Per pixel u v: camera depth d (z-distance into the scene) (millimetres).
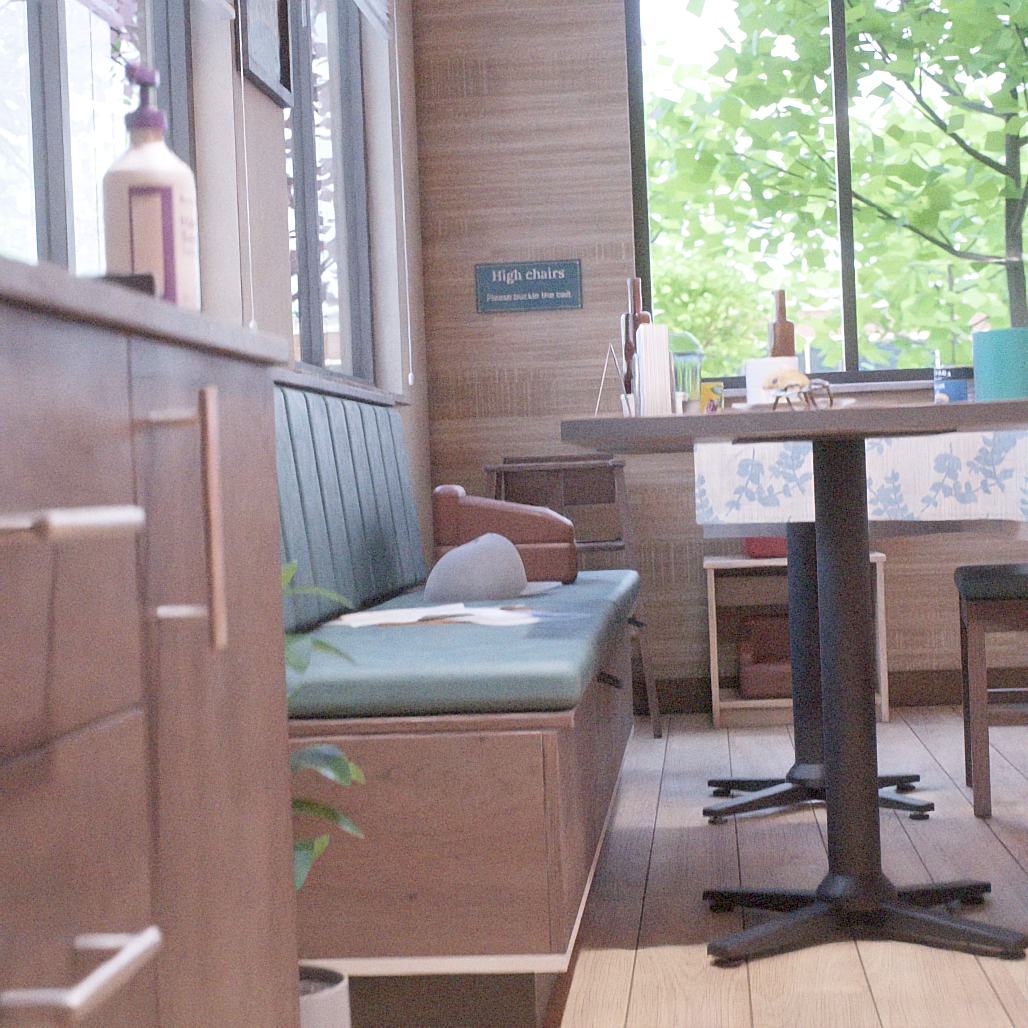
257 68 3792
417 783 2581
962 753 5013
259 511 1738
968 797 4349
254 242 3826
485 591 3891
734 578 6041
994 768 4748
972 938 2949
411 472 5747
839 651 3093
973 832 3938
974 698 4088
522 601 3823
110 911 1269
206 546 1401
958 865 3619
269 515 1777
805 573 4285
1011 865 3599
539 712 2593
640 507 6098
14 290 1100
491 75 6117
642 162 6152
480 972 2598
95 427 1279
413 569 4762
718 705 5708
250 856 1654
